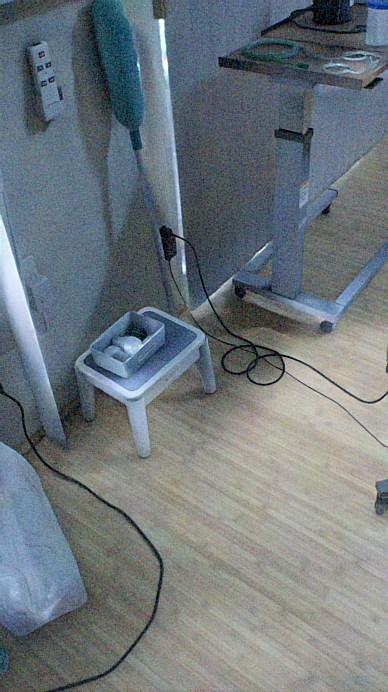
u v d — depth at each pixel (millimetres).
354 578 1291
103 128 1420
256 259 2035
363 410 1635
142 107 1371
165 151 1649
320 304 1835
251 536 1381
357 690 1131
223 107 1681
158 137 1596
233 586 1296
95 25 1256
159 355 1530
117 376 1484
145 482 1510
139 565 1347
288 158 1569
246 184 1950
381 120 2736
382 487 1354
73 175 1397
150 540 1390
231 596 1280
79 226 1475
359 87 1311
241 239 2056
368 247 2207
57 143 1323
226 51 1608
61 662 1204
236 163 1848
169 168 1692
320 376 1741
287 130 1527
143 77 1466
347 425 1601
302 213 1675
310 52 1468
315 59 1428
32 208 1333
